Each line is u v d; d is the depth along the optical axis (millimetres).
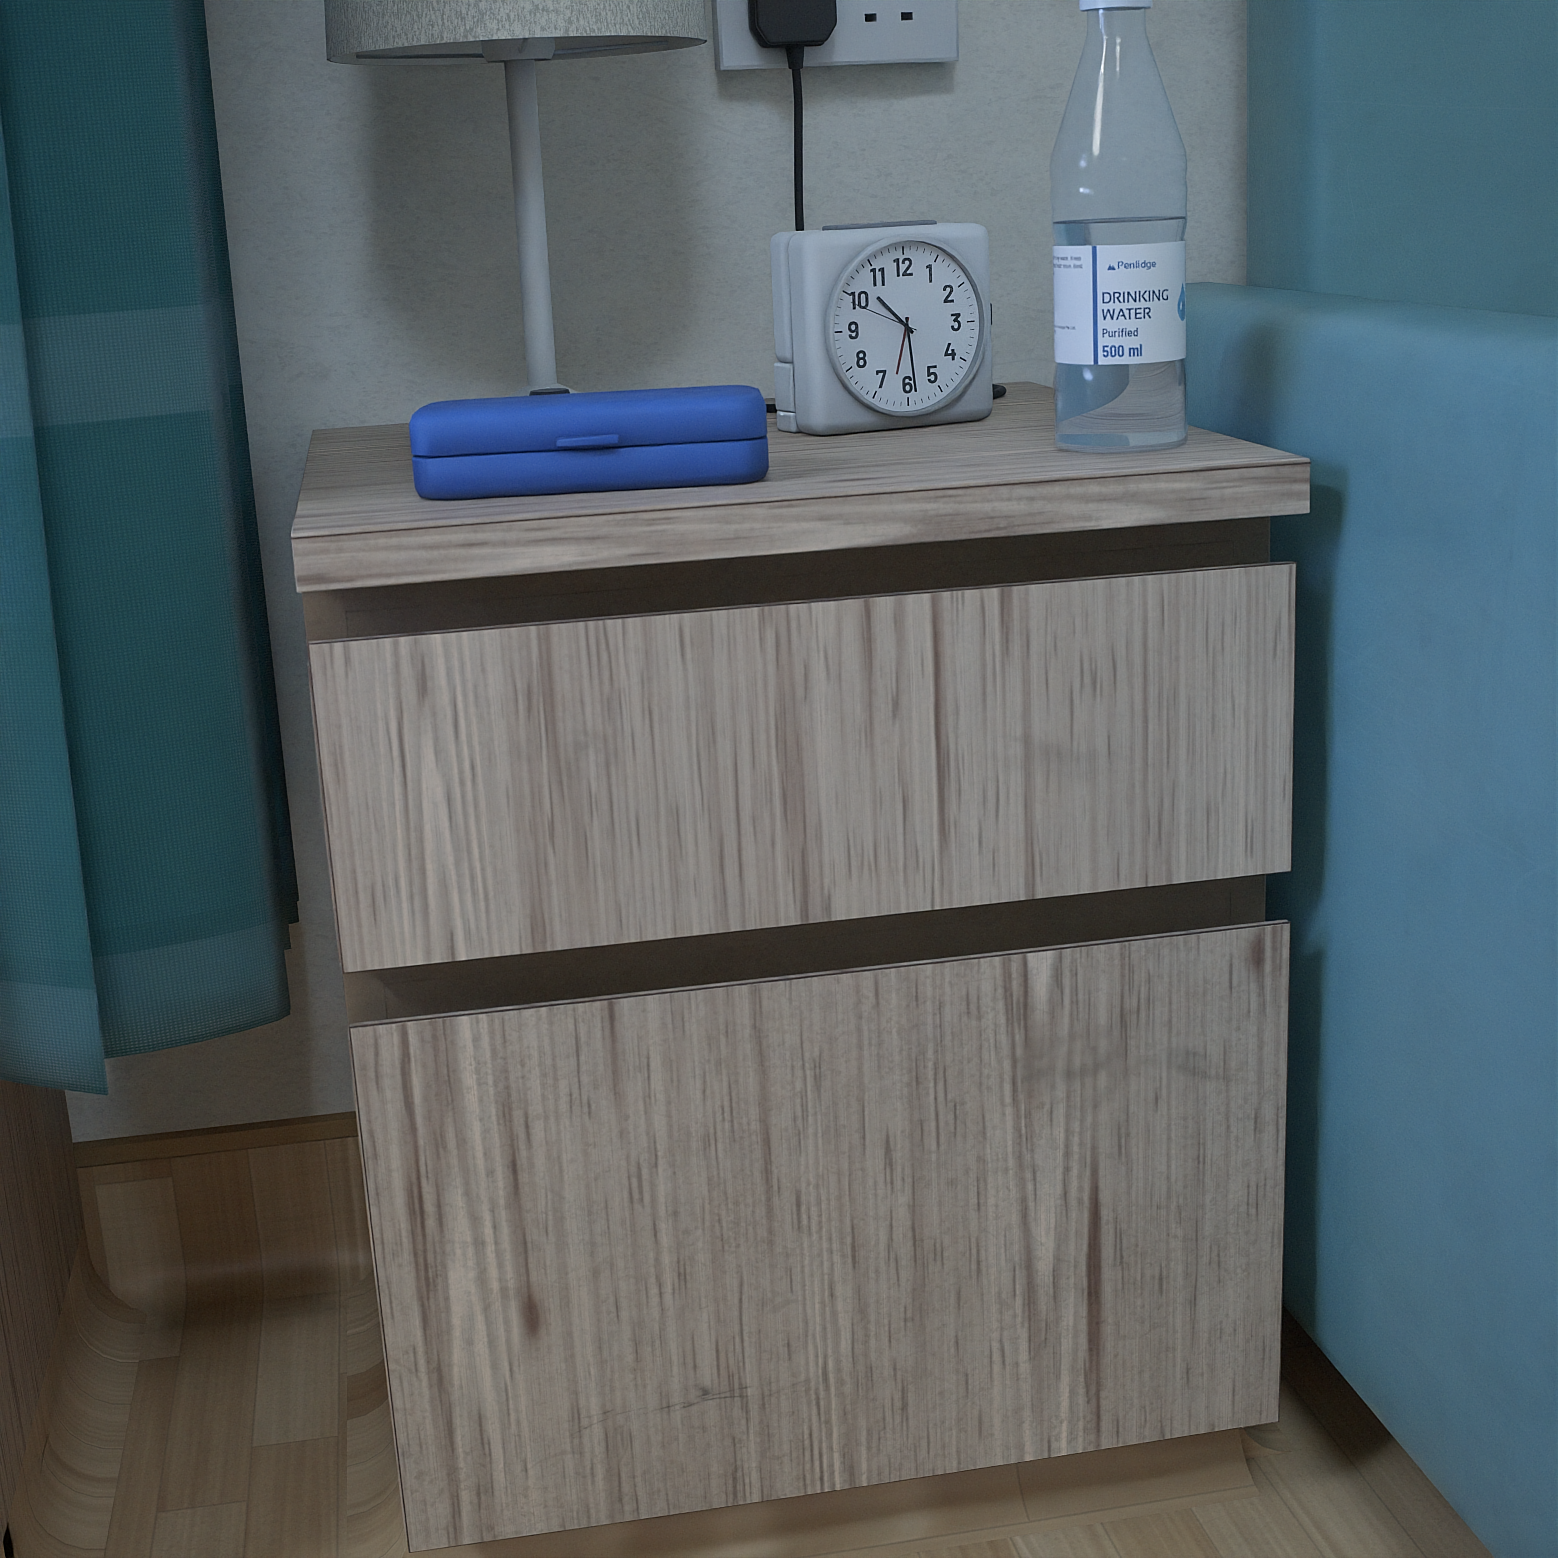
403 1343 1010
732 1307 1037
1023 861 1005
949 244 1134
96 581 960
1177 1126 1056
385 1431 1240
